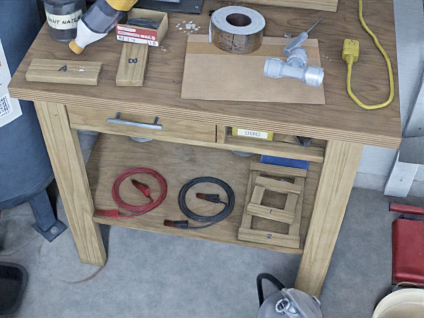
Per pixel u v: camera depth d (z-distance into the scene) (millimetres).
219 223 1901
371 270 2131
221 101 1392
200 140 1549
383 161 2245
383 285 2090
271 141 1547
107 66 1473
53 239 2209
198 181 2003
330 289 2082
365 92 1416
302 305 1502
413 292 1783
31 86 1427
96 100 1408
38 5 1985
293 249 1839
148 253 2178
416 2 1719
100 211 1913
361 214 2292
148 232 2237
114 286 2088
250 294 2071
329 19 1604
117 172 2034
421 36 1804
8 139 1781
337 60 1492
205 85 1421
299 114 1366
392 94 1401
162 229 1887
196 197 1964
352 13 1624
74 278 2107
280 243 1837
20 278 2069
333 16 1613
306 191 1984
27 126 1812
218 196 1936
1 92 1656
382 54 1510
